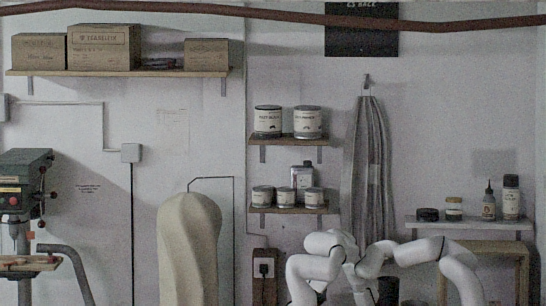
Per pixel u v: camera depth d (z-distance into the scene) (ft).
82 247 18.318
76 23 17.991
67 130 18.164
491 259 17.750
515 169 17.589
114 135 18.103
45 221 18.333
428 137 17.663
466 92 17.547
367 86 17.657
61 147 18.198
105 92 18.052
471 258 15.155
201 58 17.216
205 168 18.019
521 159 17.567
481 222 17.342
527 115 17.497
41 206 17.947
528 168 17.570
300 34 17.692
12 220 17.180
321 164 17.850
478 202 17.686
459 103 17.572
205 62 17.222
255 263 17.721
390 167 17.758
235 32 17.780
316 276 14.617
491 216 17.353
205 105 17.928
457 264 14.846
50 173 18.253
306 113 17.279
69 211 18.283
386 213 17.652
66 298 18.420
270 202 17.443
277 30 17.718
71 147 18.183
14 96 18.189
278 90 17.803
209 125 17.952
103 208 18.229
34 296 18.464
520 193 17.616
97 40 17.288
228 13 8.438
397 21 8.335
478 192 17.672
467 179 17.669
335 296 18.024
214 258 17.227
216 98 17.902
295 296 14.611
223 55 17.211
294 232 17.988
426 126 17.650
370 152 17.620
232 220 18.059
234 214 18.047
